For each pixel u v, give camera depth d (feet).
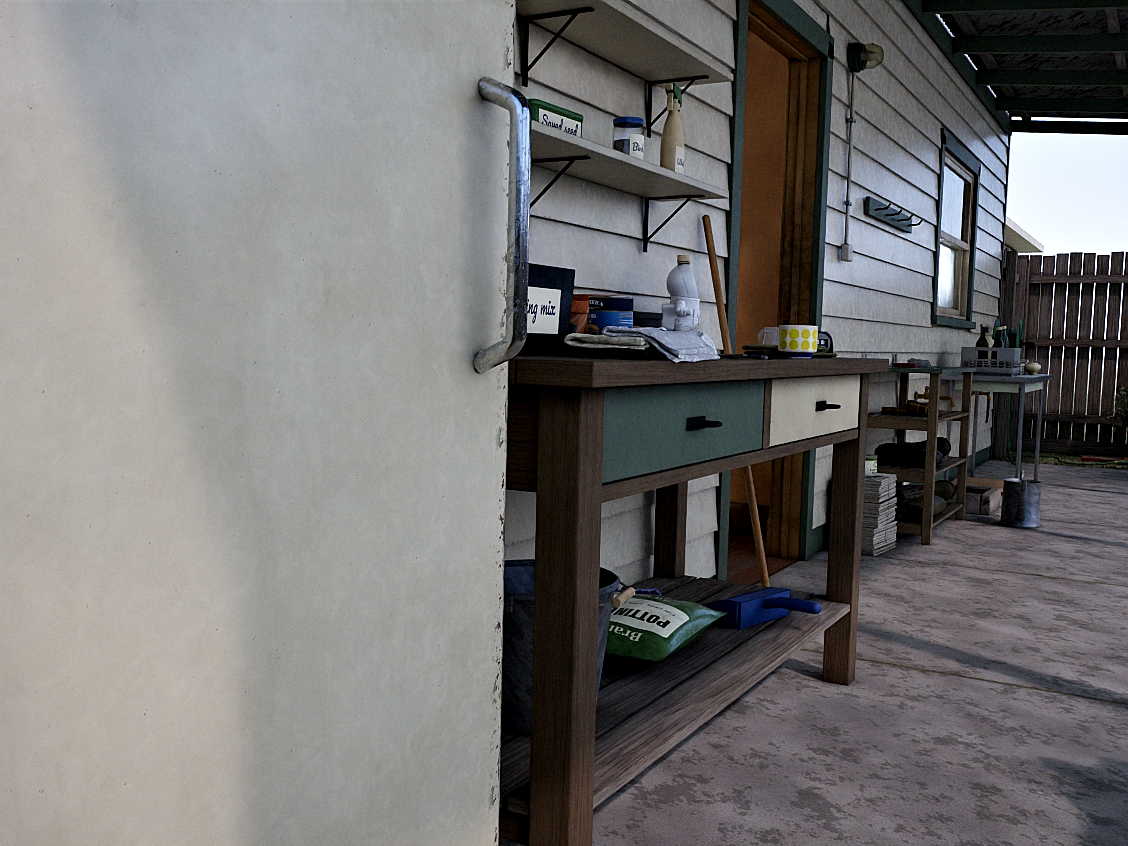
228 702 2.758
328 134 2.944
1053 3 17.157
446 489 3.529
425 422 3.407
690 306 8.867
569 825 4.938
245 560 2.778
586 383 4.601
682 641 7.194
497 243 3.698
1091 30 19.725
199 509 2.636
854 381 8.838
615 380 4.762
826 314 14.753
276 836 2.942
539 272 5.665
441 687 3.576
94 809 2.428
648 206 9.653
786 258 14.419
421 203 3.319
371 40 3.072
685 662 7.364
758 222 16.041
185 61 2.514
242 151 2.682
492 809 3.904
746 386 6.635
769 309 16.037
